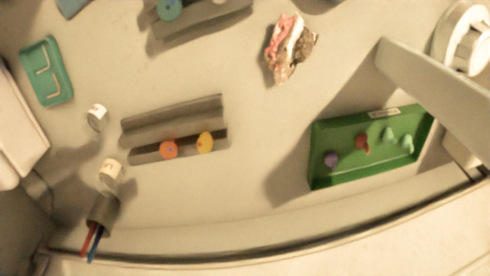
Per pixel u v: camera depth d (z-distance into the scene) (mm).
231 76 209
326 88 219
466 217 198
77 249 338
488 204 194
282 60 185
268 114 236
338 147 266
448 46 154
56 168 274
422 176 314
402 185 316
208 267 261
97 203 279
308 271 231
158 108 223
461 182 271
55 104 196
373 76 209
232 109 231
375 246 227
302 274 230
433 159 301
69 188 304
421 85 130
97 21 162
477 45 129
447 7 151
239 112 234
